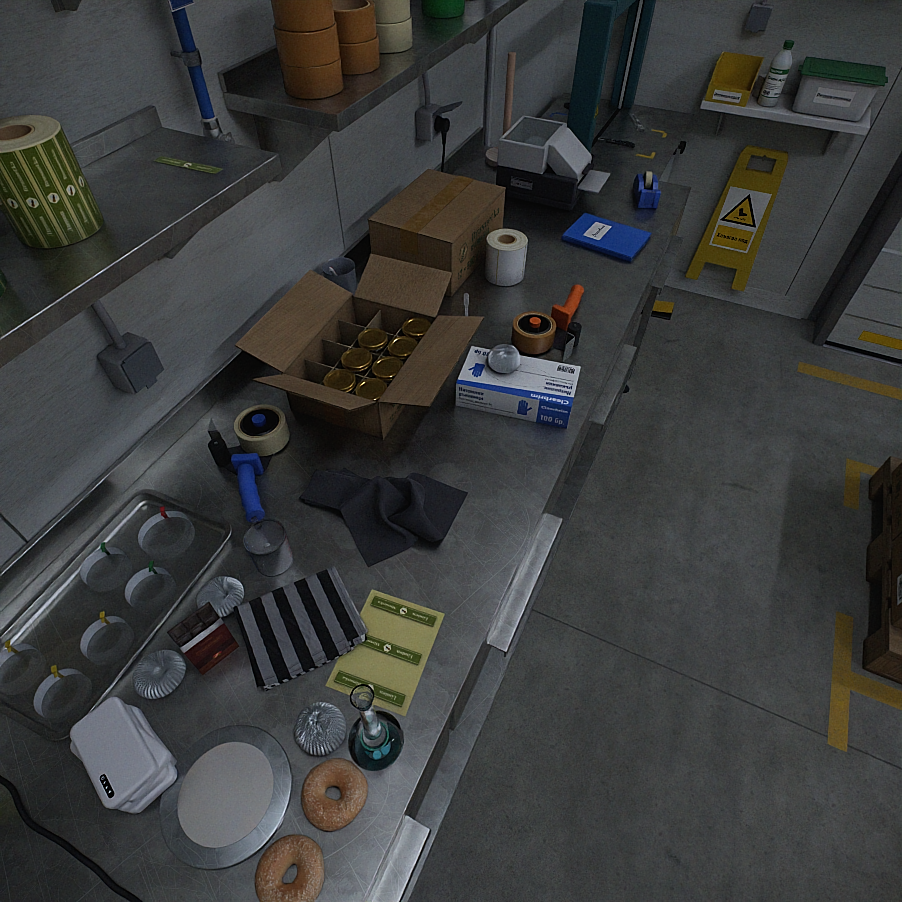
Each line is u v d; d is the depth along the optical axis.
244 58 1.073
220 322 1.244
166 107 0.965
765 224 2.621
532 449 1.200
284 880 0.744
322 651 0.924
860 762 1.630
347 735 0.853
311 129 1.115
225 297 1.233
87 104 0.850
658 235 1.723
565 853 1.498
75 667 0.914
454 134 1.935
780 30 2.200
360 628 0.950
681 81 2.444
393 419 1.233
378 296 1.352
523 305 1.509
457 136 1.960
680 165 2.663
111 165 0.867
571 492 1.987
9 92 0.758
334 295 1.343
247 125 1.132
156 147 0.905
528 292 1.545
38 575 1.020
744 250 2.729
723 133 2.506
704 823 1.539
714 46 2.317
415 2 1.415
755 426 2.436
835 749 1.651
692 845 1.508
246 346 1.197
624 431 2.420
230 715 0.871
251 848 0.748
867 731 1.681
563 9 2.450
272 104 1.024
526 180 1.792
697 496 2.209
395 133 1.612
